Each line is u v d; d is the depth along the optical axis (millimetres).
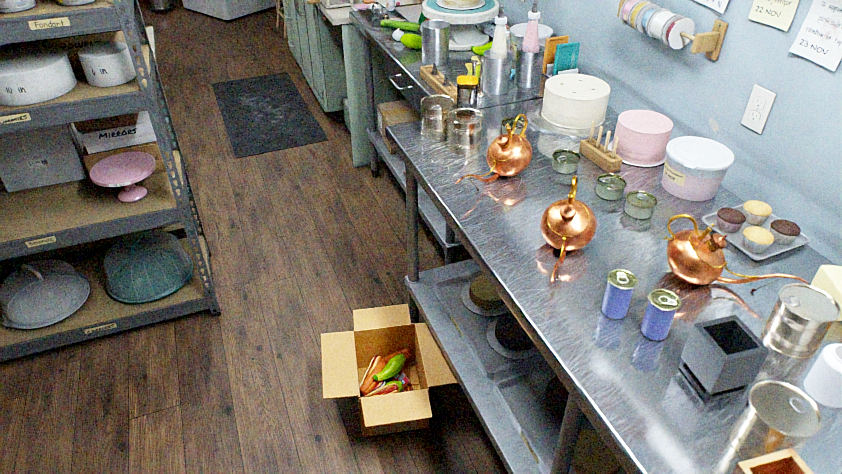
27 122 1813
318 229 3005
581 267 1353
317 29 3520
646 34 1897
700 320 1219
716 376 1010
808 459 966
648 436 1002
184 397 2182
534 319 1223
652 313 1143
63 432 2063
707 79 1708
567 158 1675
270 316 2515
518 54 2099
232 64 4781
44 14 1670
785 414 916
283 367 2295
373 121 3179
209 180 3379
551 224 1359
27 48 1916
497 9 2400
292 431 2067
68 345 2385
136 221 2136
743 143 1641
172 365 2303
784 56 1464
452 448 2013
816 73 1396
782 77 1482
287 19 4469
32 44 1953
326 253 2851
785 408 925
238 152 3627
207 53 4980
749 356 992
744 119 1612
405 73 2290
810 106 1430
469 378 1878
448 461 1974
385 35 2605
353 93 3210
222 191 3288
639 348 1159
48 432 2063
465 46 2429
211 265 2782
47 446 2019
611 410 1044
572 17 2245
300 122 3946
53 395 2189
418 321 2380
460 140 1736
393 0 3087
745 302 1260
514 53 2345
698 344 1045
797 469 850
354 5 3041
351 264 2785
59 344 2308
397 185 3331
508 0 2661
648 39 1894
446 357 1979
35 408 2143
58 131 2183
